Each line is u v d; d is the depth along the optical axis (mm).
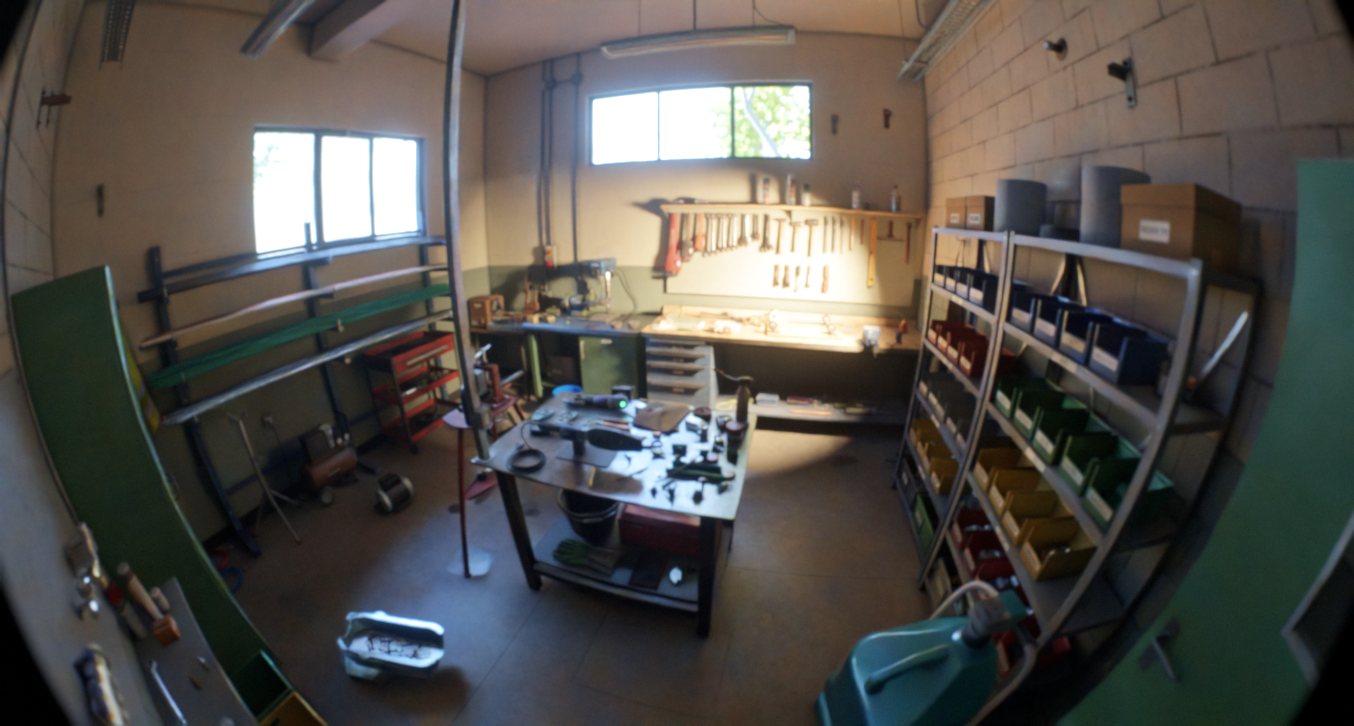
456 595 1667
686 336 3280
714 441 1755
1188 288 402
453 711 1028
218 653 543
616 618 1669
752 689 1277
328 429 2248
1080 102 979
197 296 1371
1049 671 693
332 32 1715
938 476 1936
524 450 1627
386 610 1445
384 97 2664
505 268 4403
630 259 3996
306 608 1251
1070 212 1186
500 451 1629
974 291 1633
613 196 3879
